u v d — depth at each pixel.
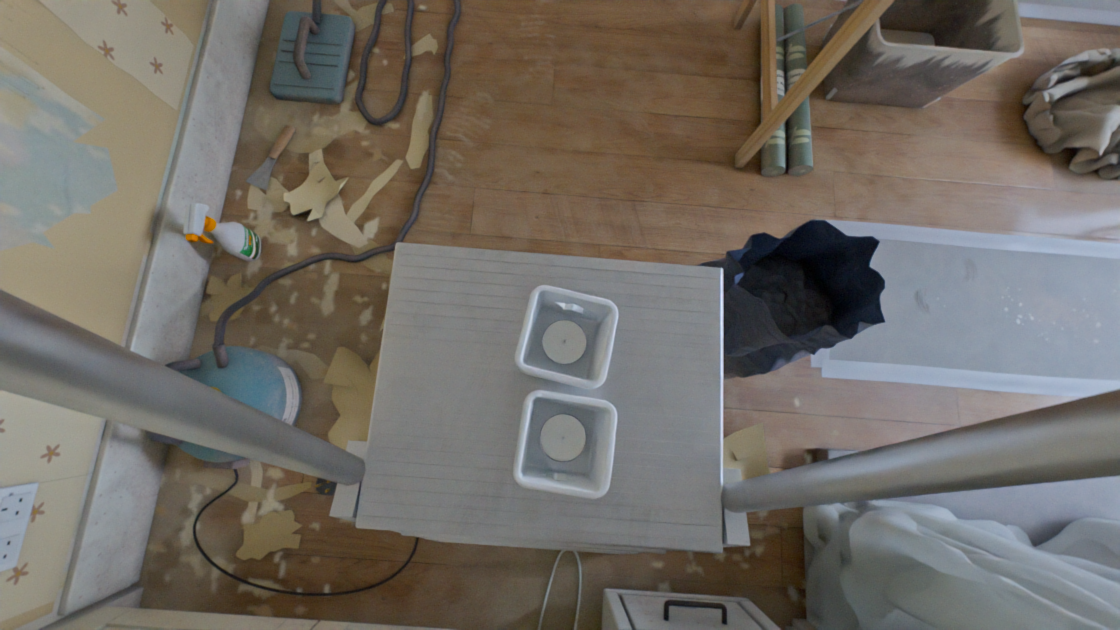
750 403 1.168
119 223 0.951
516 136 1.294
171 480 1.092
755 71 1.357
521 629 1.054
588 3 1.387
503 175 1.270
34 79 0.777
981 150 1.328
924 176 1.307
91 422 0.923
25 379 0.123
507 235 1.237
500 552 1.084
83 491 0.919
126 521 1.004
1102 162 1.283
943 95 1.360
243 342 1.161
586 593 1.072
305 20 1.240
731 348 0.829
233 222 1.126
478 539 0.547
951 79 1.207
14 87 0.749
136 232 0.992
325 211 1.233
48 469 0.847
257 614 1.044
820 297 1.013
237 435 0.210
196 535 1.069
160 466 1.085
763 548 1.102
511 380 0.390
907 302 1.229
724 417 1.161
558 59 1.346
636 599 0.988
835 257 0.868
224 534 1.074
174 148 1.076
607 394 0.391
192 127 1.102
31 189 0.785
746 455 1.120
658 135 1.307
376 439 0.379
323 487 1.077
